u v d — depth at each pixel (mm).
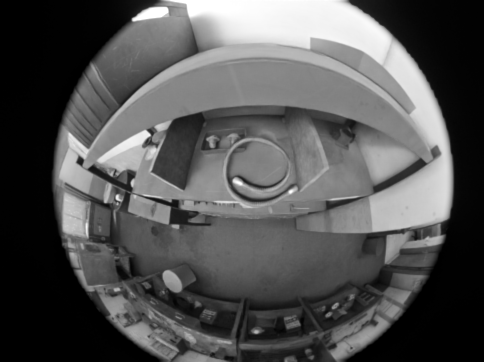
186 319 415
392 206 203
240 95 52
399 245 851
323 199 325
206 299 905
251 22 105
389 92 56
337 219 600
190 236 1470
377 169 298
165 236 1457
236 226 1518
